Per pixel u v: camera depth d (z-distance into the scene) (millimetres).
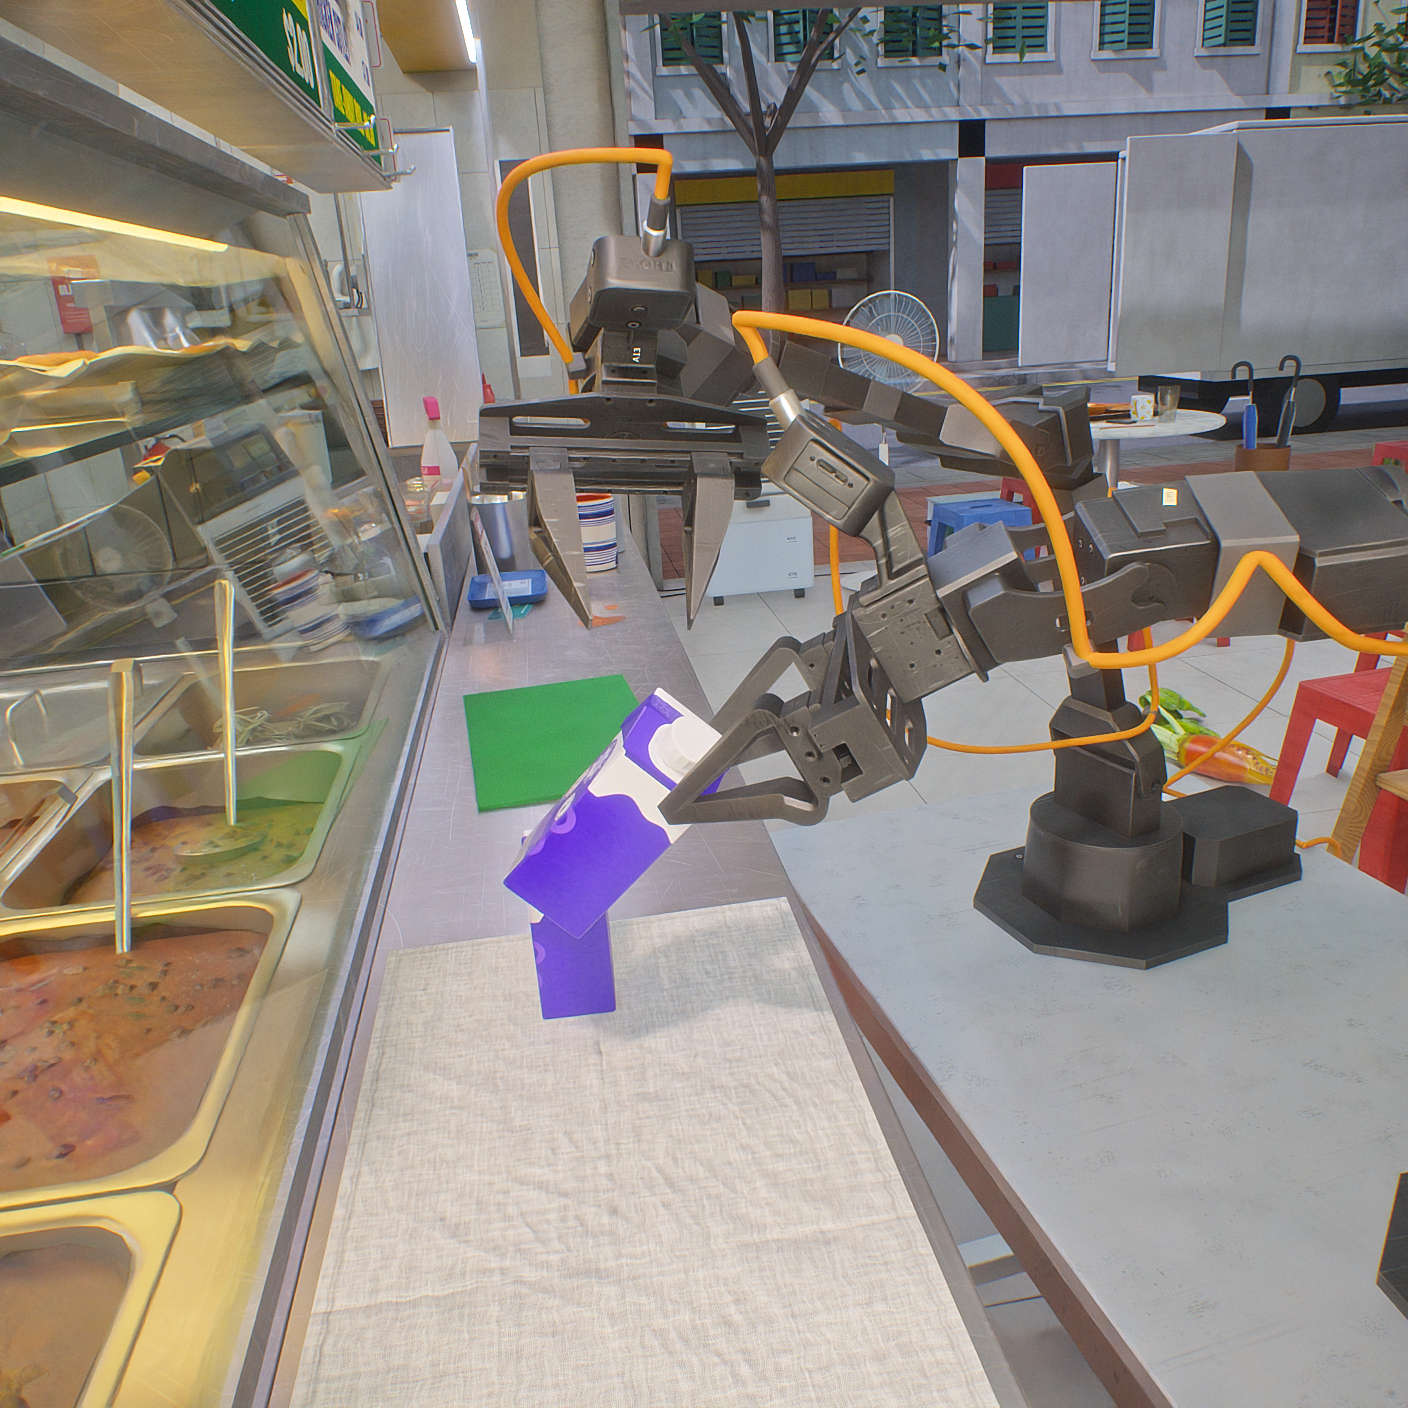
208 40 612
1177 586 434
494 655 1454
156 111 4365
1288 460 5259
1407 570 405
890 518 459
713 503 568
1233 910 963
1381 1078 754
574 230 4824
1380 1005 828
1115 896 919
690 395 693
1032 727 3404
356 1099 641
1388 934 914
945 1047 814
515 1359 474
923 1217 534
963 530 472
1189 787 1196
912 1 6504
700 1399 451
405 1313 499
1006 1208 703
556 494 552
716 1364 466
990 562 438
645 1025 689
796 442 434
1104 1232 647
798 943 765
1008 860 1052
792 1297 495
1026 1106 751
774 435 4705
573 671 1370
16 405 619
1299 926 933
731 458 595
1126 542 430
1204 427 3992
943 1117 781
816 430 437
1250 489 438
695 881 858
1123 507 445
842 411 745
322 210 4563
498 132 4566
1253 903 971
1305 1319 585
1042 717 3476
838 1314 485
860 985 904
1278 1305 594
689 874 869
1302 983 859
